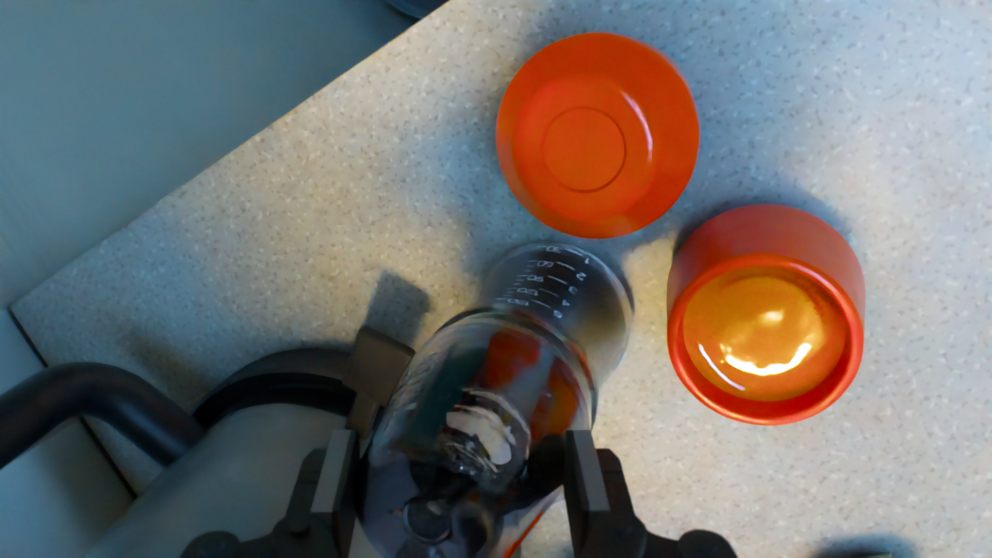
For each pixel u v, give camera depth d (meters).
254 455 0.327
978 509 0.317
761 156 0.298
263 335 0.395
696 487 0.351
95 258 0.411
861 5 0.273
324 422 0.348
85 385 0.329
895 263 0.296
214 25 0.732
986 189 0.279
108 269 0.411
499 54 0.315
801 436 0.329
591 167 0.257
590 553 0.183
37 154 0.516
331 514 0.197
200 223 0.384
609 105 0.248
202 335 0.407
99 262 0.411
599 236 0.276
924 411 0.311
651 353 0.337
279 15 0.832
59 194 0.518
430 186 0.342
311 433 0.340
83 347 0.434
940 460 0.315
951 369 0.302
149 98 0.623
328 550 0.183
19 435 0.298
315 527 0.190
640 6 0.294
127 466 0.454
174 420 0.351
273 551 0.190
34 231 0.492
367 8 1.013
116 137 0.579
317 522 0.191
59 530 0.418
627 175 0.253
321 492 0.203
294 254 0.374
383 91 0.335
